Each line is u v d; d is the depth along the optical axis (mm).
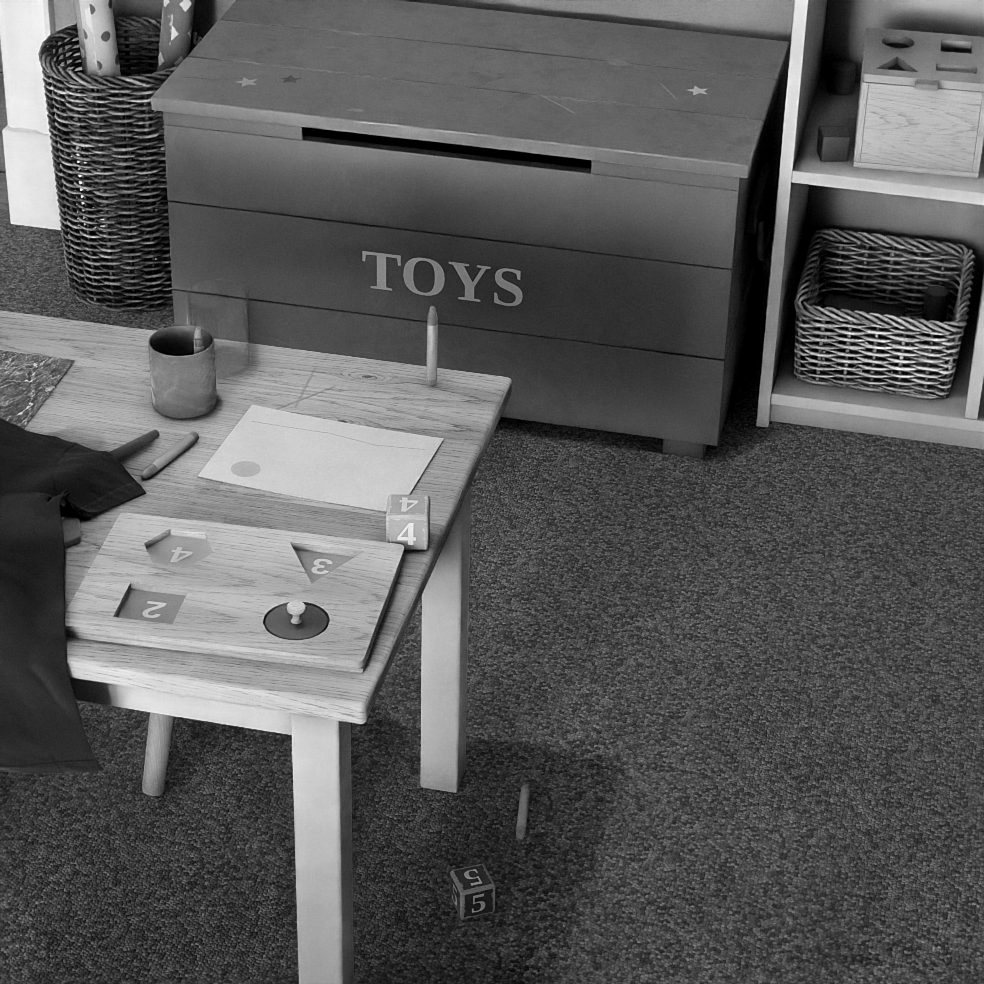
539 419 3509
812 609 3188
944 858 2781
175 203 3457
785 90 3679
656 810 2842
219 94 3375
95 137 3651
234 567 2298
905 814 2845
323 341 3522
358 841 2784
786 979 2611
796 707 3012
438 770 2845
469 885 2666
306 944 2359
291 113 3329
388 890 2716
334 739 2216
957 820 2837
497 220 3357
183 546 2339
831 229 3708
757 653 3105
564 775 2892
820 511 3386
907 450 3527
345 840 2302
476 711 2992
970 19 3530
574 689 3033
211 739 2934
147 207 3723
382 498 2424
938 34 3419
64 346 2671
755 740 2955
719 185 3256
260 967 2609
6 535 2332
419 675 3050
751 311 3710
